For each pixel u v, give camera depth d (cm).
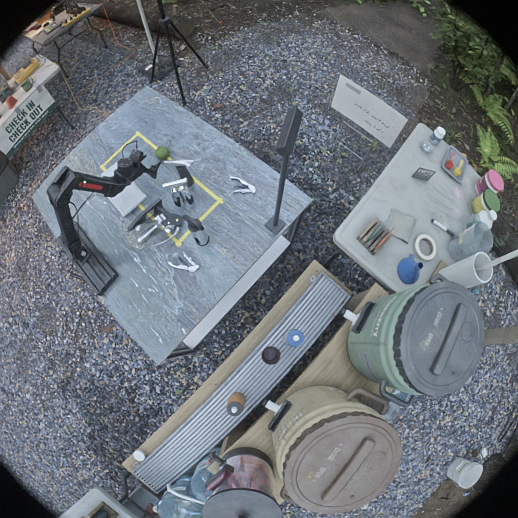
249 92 224.7
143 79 233.5
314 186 202.3
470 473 130.3
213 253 114.6
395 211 116.5
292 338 112.9
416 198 118.9
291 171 204.2
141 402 165.7
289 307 139.7
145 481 113.2
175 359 173.9
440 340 62.6
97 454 154.6
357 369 97.6
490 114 203.9
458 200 119.2
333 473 55.1
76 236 97.4
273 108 219.5
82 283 186.1
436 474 146.2
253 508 58.3
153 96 136.3
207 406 125.2
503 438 146.6
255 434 98.0
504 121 207.5
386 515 138.6
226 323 179.5
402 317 66.0
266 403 94.7
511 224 196.5
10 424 153.0
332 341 106.7
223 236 116.2
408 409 162.2
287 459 57.1
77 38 273.6
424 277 110.1
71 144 216.5
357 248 113.3
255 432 98.2
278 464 64.4
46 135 221.0
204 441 123.0
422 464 149.9
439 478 144.1
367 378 95.7
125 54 248.4
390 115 140.3
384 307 80.6
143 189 121.8
